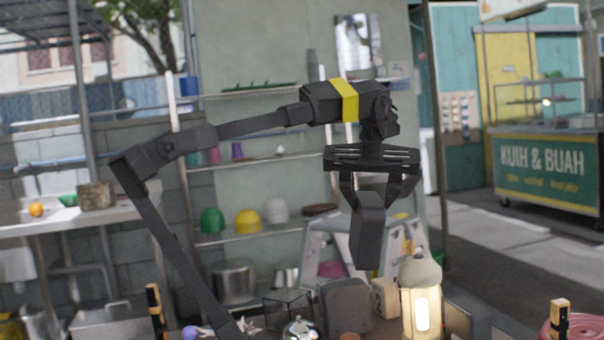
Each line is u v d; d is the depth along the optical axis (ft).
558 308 2.269
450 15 19.973
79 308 9.010
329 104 2.197
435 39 19.906
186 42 9.624
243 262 9.441
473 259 11.902
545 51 21.400
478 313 2.559
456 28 20.104
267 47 9.959
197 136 1.897
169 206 9.794
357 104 2.225
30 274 7.222
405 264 2.765
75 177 9.255
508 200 16.845
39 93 27.108
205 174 9.916
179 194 9.822
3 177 8.877
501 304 9.071
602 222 12.576
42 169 9.081
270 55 9.992
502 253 12.062
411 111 10.928
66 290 9.429
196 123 9.764
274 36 9.970
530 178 15.036
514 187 15.919
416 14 20.478
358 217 2.658
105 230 9.243
